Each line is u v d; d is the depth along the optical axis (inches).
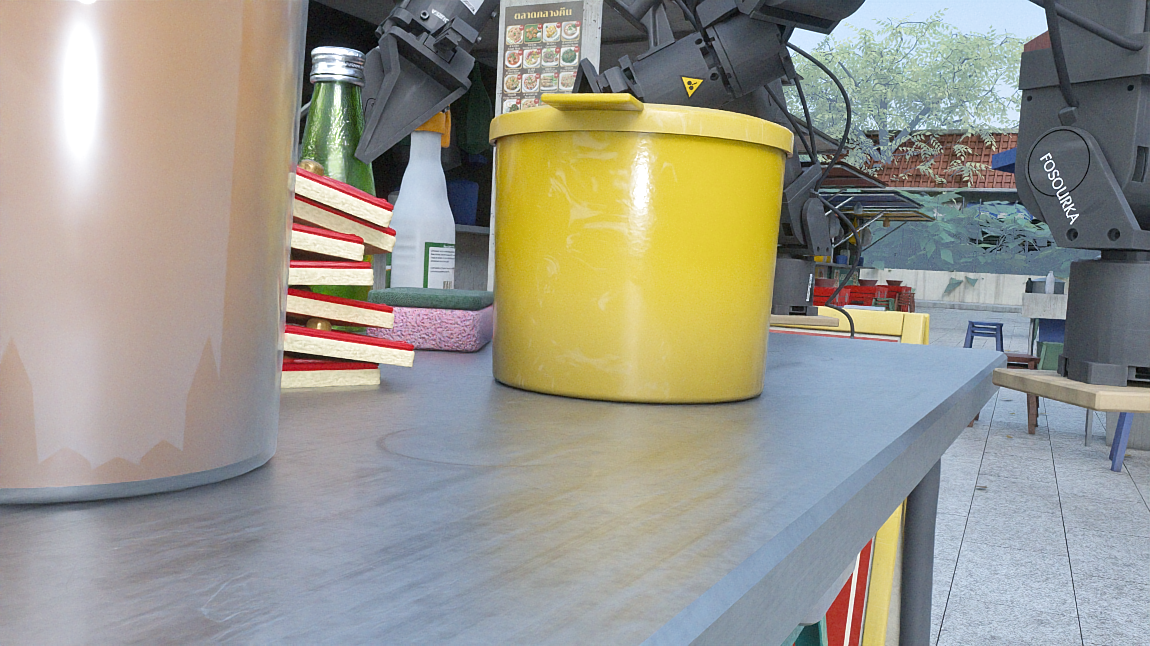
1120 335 18.10
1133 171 17.88
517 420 13.25
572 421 13.40
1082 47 18.45
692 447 11.93
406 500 8.69
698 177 15.06
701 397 15.52
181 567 6.60
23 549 6.81
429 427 12.38
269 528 7.62
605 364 15.28
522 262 15.95
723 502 9.21
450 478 9.63
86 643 5.30
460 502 8.71
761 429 13.54
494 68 244.37
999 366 28.15
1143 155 18.14
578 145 15.14
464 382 16.91
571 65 155.65
